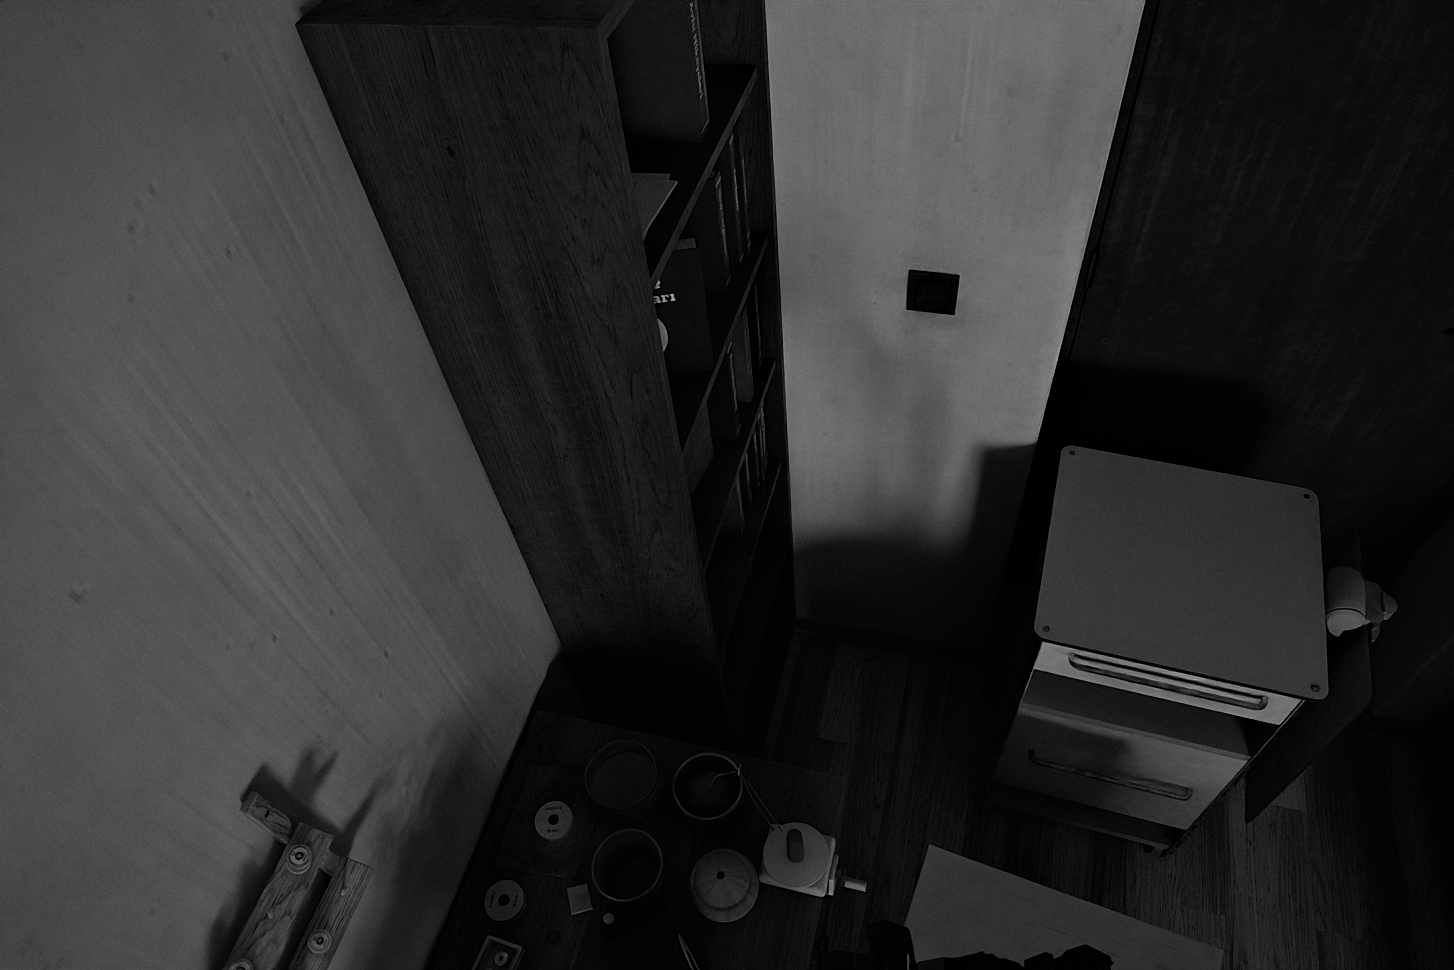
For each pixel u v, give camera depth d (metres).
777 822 1.488
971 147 1.362
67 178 0.659
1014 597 2.569
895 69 1.301
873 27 1.263
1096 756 1.803
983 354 1.660
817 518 2.166
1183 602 1.532
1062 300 1.527
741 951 1.370
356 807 1.163
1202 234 1.655
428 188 0.949
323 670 1.058
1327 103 1.421
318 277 0.946
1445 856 1.965
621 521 1.339
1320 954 1.939
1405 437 1.872
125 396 0.742
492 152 0.893
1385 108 1.401
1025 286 1.525
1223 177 1.563
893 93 1.330
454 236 0.992
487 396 1.194
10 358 0.640
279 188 0.871
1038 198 1.396
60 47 0.635
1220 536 1.606
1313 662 1.443
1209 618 1.509
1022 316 1.573
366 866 1.121
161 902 0.859
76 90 0.653
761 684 2.385
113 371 0.727
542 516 1.385
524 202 0.931
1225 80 1.439
